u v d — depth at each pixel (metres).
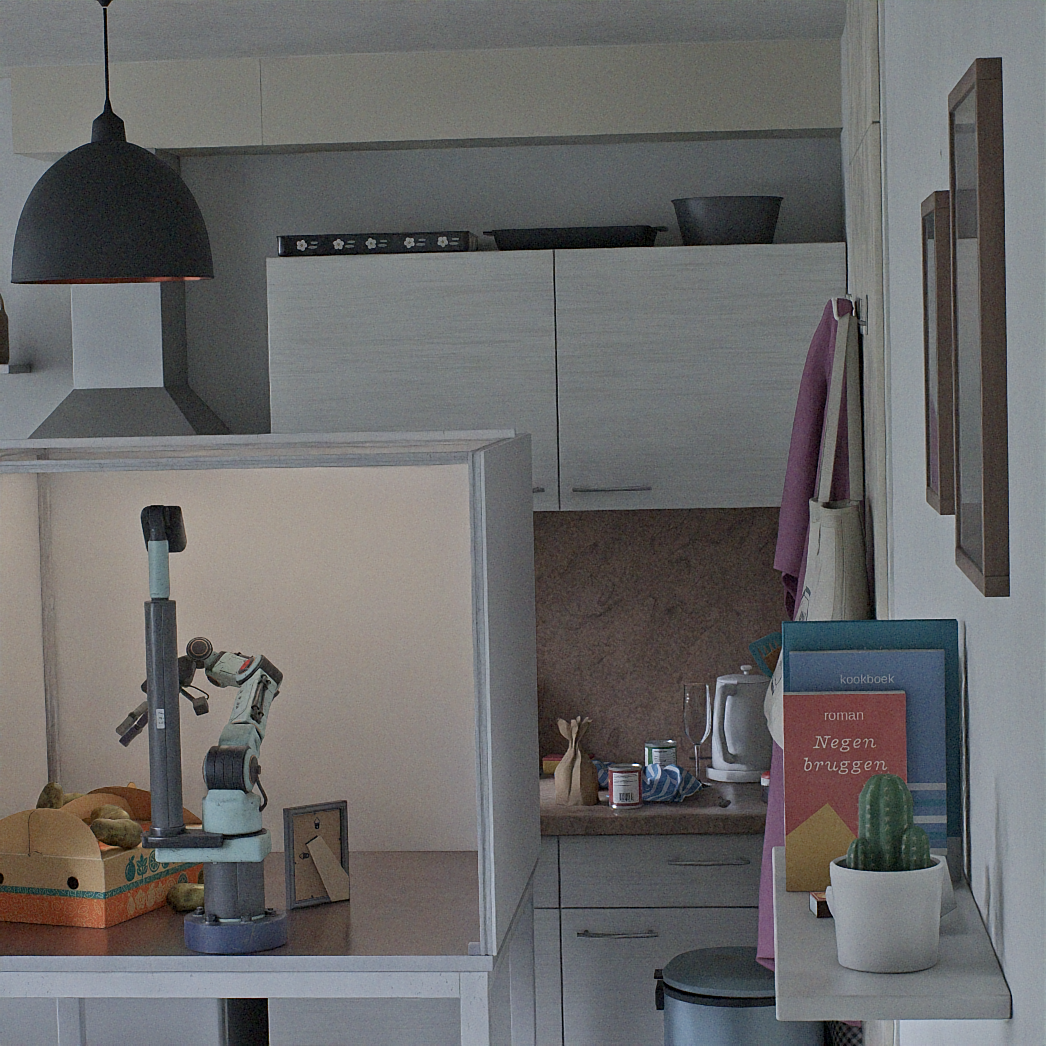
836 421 4.035
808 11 5.133
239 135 5.701
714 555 5.899
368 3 4.866
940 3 2.627
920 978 2.100
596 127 5.634
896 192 3.530
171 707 4.401
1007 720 2.049
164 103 5.711
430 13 5.033
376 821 5.273
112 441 4.974
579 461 5.571
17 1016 5.511
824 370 4.312
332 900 4.785
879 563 3.828
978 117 1.991
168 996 4.404
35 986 4.423
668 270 5.529
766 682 5.724
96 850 4.620
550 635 5.943
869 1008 2.050
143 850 4.726
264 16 5.015
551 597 5.937
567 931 5.402
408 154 5.908
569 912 5.399
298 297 5.600
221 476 5.256
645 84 5.619
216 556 5.267
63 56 5.587
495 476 4.472
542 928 5.406
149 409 5.693
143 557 5.280
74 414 5.701
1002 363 2.001
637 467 5.561
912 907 2.113
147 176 4.460
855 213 4.478
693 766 5.932
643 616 5.922
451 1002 5.432
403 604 5.241
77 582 5.294
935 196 2.485
